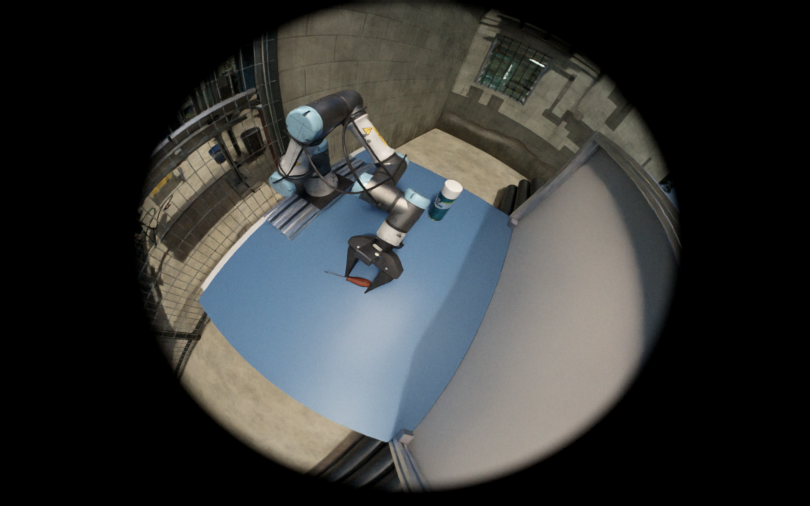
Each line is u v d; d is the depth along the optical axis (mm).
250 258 475
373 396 370
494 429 170
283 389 314
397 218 389
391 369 423
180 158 561
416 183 781
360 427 304
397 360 439
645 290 104
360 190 354
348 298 499
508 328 395
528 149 2137
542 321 302
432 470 137
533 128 1826
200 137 671
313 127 225
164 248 807
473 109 2084
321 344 417
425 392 400
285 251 519
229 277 424
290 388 323
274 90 455
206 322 758
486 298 586
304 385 341
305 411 692
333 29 339
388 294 530
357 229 613
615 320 137
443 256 631
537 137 1898
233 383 611
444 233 679
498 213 807
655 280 90
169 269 766
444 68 1371
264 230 533
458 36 913
